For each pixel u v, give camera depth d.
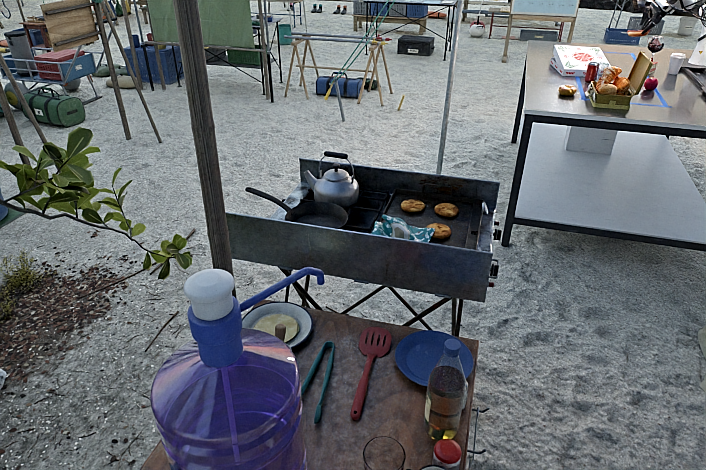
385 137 4.909
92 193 1.303
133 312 2.751
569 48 3.550
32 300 2.829
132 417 2.180
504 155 4.554
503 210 3.711
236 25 5.455
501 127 5.150
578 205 3.290
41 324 2.664
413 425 1.277
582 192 3.443
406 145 4.742
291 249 1.717
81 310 2.758
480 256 1.531
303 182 2.150
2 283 2.962
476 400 2.263
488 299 2.855
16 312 2.744
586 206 3.279
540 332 2.632
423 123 5.239
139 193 3.914
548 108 2.835
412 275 1.634
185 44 1.163
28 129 5.055
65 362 2.445
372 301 2.837
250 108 5.620
